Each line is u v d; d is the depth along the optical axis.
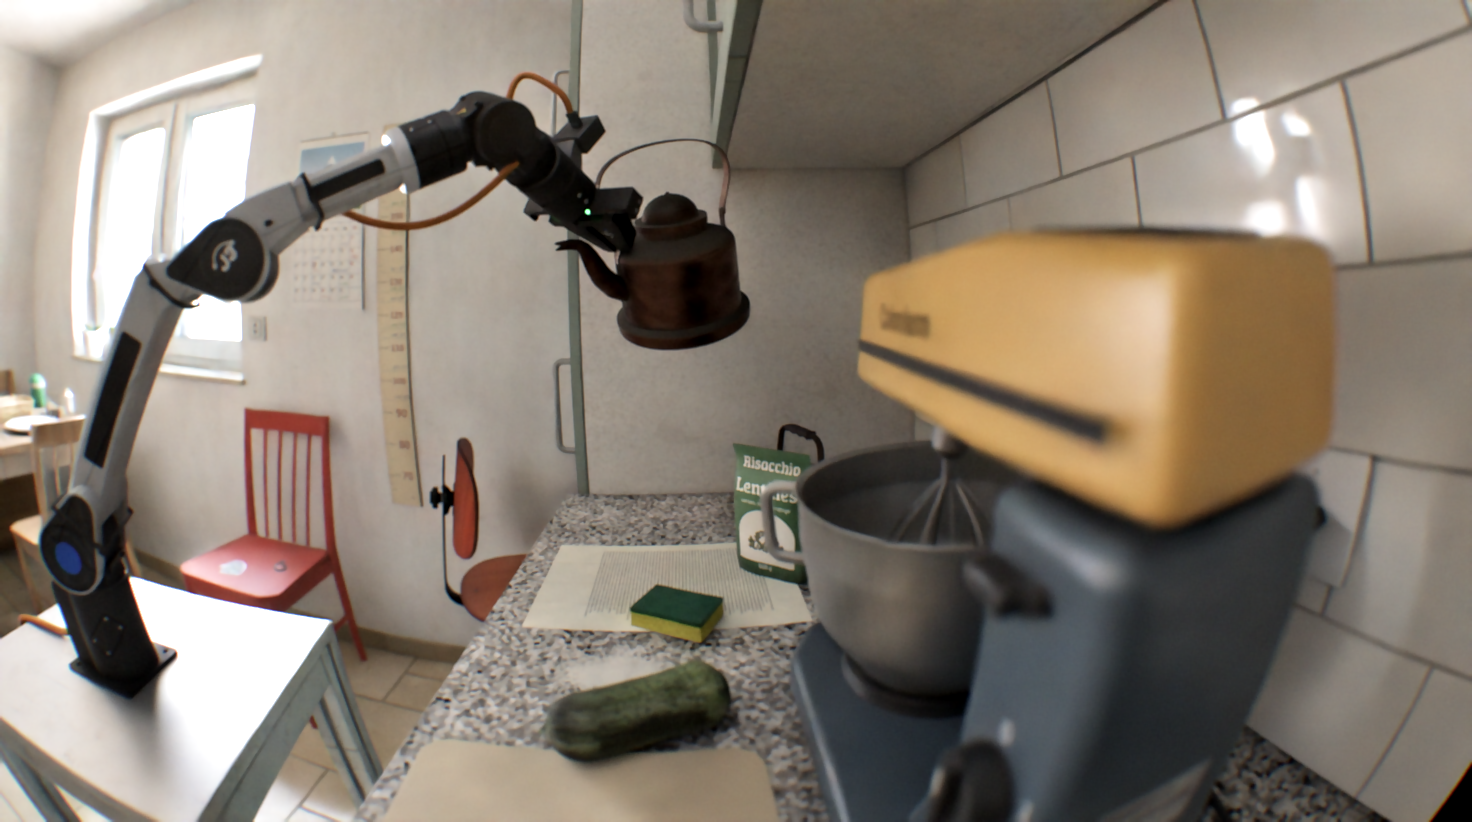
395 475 1.466
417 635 1.432
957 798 0.127
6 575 0.692
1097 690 0.100
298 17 1.584
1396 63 0.117
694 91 0.943
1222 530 0.103
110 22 1.435
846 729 0.272
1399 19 0.107
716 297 0.631
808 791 0.249
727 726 0.327
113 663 0.175
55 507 0.175
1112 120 0.402
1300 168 0.207
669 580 0.581
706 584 0.570
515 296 1.526
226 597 0.960
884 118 0.661
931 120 0.665
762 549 0.587
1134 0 0.321
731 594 0.544
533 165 0.486
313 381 1.492
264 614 0.361
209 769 0.149
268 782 0.190
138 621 0.218
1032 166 0.543
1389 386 0.133
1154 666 0.096
